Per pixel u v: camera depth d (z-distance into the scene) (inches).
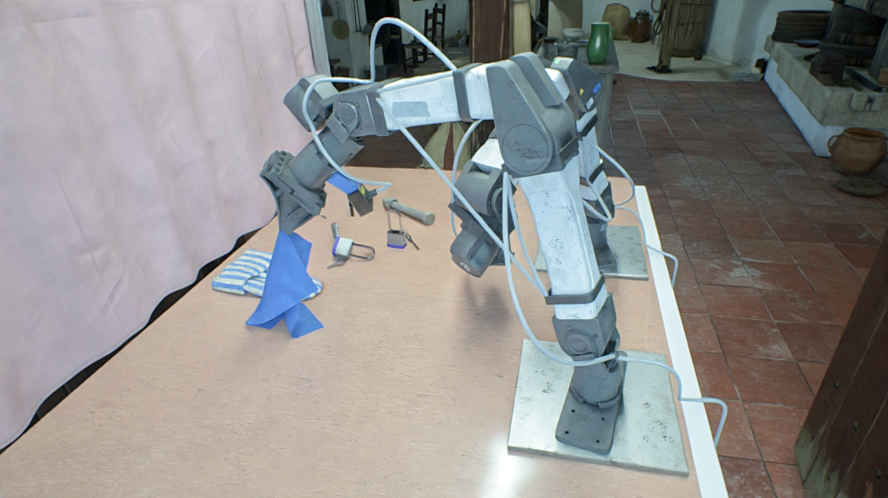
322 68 58.15
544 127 21.64
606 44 107.05
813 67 158.66
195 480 25.70
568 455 25.78
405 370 32.11
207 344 35.06
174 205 40.13
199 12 40.68
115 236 34.52
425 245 46.14
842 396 51.49
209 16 41.43
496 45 75.39
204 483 25.53
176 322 37.40
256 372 32.45
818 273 96.07
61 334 31.73
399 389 30.70
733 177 138.23
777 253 102.92
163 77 37.90
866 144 131.15
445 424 28.25
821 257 100.97
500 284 40.17
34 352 30.24
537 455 26.26
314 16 55.48
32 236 29.26
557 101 23.51
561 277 25.49
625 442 26.25
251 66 48.88
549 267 25.60
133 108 35.08
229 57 43.99
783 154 151.99
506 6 72.67
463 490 24.68
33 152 28.51
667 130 176.41
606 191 40.14
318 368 32.57
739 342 80.10
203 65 42.09
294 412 29.42
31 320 29.90
